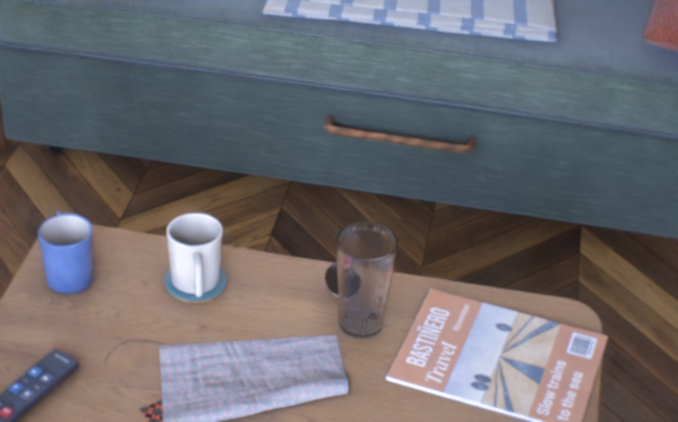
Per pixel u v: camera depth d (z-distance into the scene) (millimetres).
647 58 2577
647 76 2530
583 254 2761
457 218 2845
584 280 2689
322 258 2710
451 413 1759
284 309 1918
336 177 2800
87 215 2791
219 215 2814
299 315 1909
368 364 1831
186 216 1923
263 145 2787
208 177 2926
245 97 2723
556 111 2599
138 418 1722
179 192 2875
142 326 1872
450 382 1800
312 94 2687
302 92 2689
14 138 2906
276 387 1766
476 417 1754
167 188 2885
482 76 2584
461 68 2583
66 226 1932
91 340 1842
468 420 1749
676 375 2464
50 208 2805
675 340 2546
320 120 2722
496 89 2596
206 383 1781
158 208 2823
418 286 1976
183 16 2635
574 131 2619
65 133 2869
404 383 1798
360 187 2803
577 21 2702
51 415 1716
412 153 2727
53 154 2973
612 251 2774
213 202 2850
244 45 2644
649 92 2526
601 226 2747
